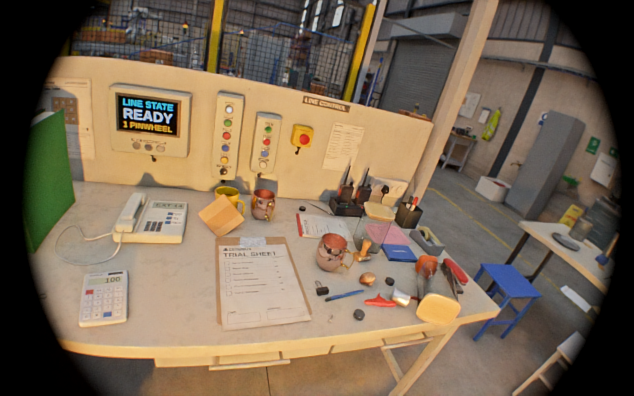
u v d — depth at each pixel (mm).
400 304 737
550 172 3967
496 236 3374
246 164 1051
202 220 883
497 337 1748
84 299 492
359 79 2384
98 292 517
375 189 1235
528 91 4807
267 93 943
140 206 806
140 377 1024
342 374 1302
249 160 1047
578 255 1549
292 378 1225
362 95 11253
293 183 1151
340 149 1130
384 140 1170
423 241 1061
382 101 10115
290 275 750
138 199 773
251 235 877
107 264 612
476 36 1005
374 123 1116
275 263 779
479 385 1372
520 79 4973
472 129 6136
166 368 1101
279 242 874
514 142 5096
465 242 2997
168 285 615
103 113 814
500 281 1591
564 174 4127
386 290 794
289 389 1172
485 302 843
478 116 5986
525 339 1771
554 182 4135
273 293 676
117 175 927
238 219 873
